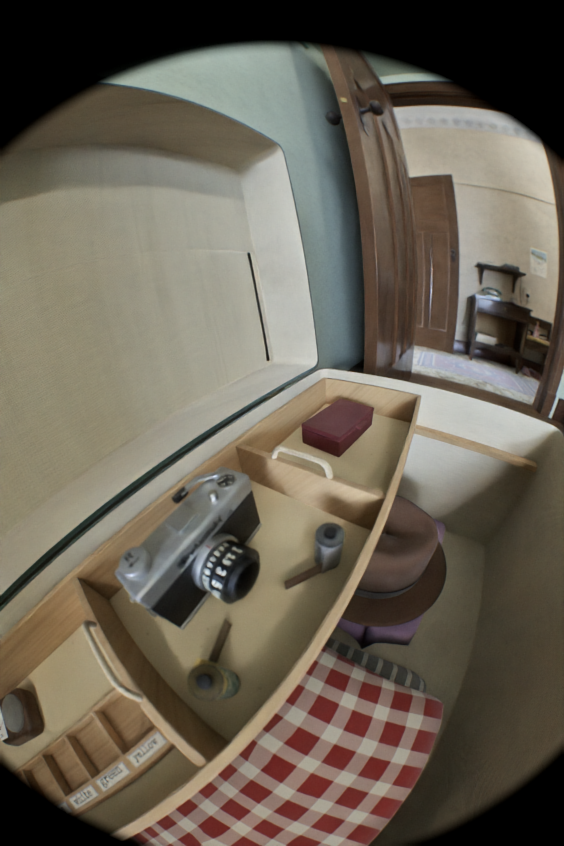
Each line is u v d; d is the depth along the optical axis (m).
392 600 0.321
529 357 1.502
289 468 0.251
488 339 1.572
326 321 0.748
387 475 0.289
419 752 0.074
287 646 0.146
